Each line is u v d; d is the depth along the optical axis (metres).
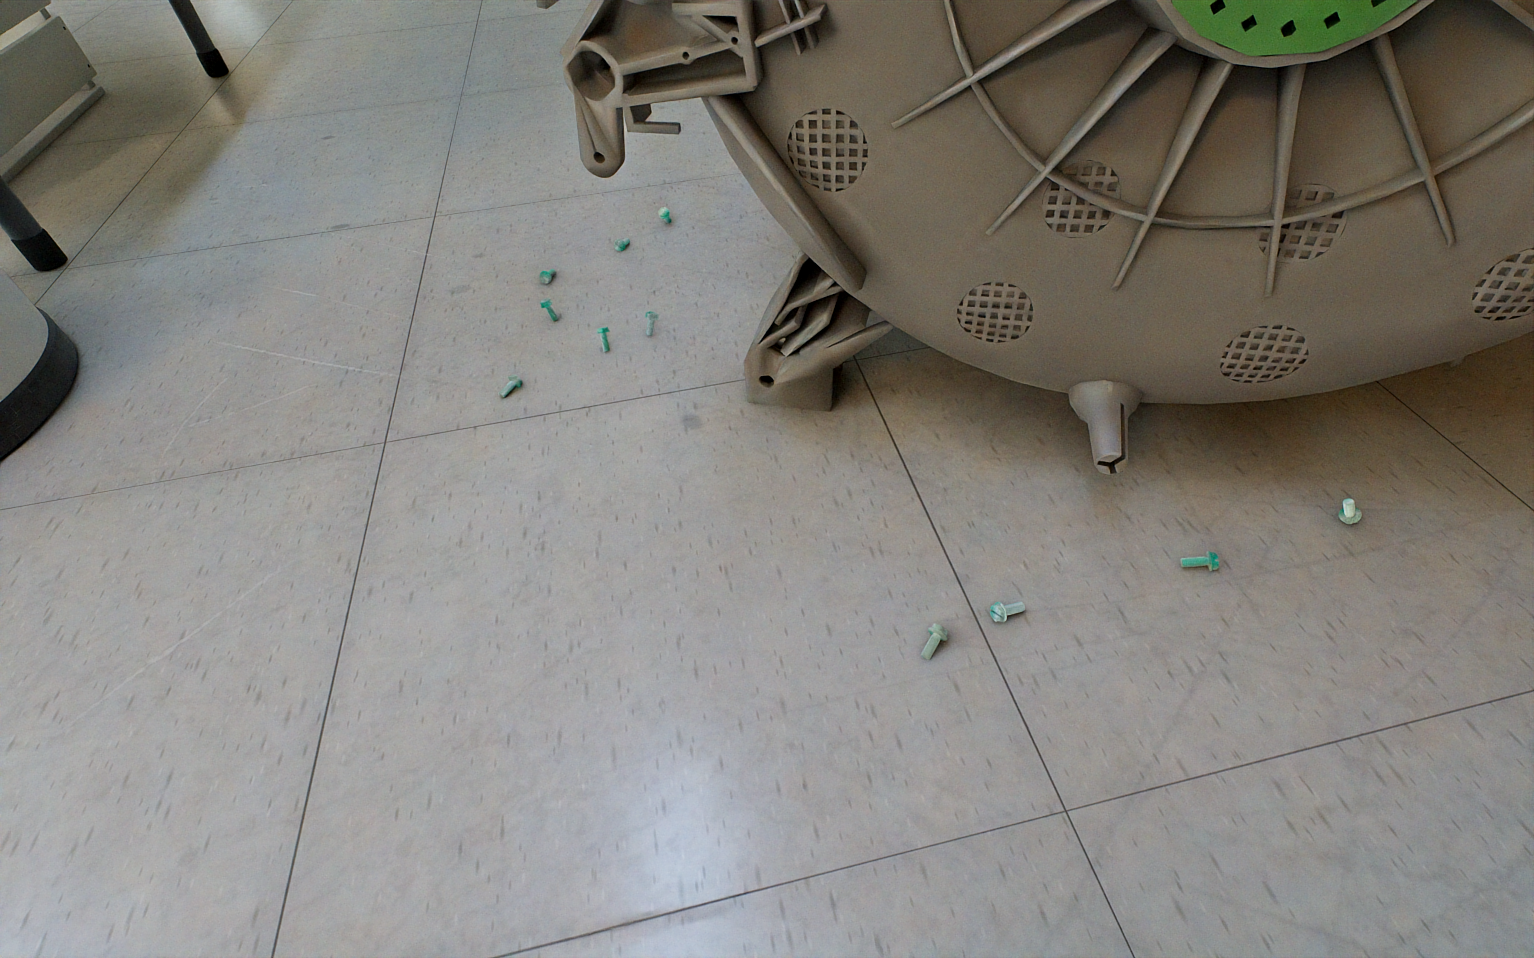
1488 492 0.411
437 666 0.366
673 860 0.300
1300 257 0.325
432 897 0.295
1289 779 0.311
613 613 0.382
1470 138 0.284
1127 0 0.293
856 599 0.382
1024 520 0.412
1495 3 0.264
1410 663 0.344
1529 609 0.361
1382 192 0.298
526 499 0.440
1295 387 0.375
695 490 0.439
